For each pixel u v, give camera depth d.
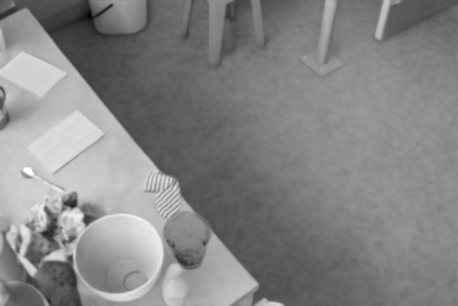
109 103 2.571
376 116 2.539
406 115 2.549
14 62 1.506
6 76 1.467
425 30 3.025
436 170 2.327
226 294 1.054
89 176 1.239
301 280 1.982
